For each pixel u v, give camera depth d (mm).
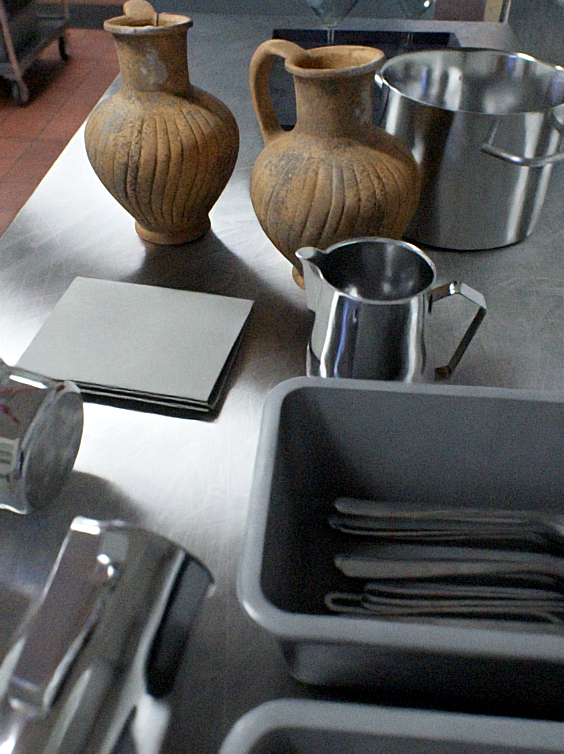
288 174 531
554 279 637
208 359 530
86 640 282
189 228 673
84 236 686
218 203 739
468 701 352
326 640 282
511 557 413
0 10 2875
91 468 464
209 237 687
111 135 590
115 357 531
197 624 328
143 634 294
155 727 283
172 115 590
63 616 264
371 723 257
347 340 444
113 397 515
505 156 579
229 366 533
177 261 654
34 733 257
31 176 2687
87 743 261
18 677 254
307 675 343
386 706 350
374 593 385
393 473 425
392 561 382
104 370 520
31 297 609
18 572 405
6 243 675
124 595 300
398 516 404
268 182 542
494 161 609
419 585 399
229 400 514
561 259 663
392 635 283
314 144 533
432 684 337
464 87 736
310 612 385
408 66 705
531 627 345
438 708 349
